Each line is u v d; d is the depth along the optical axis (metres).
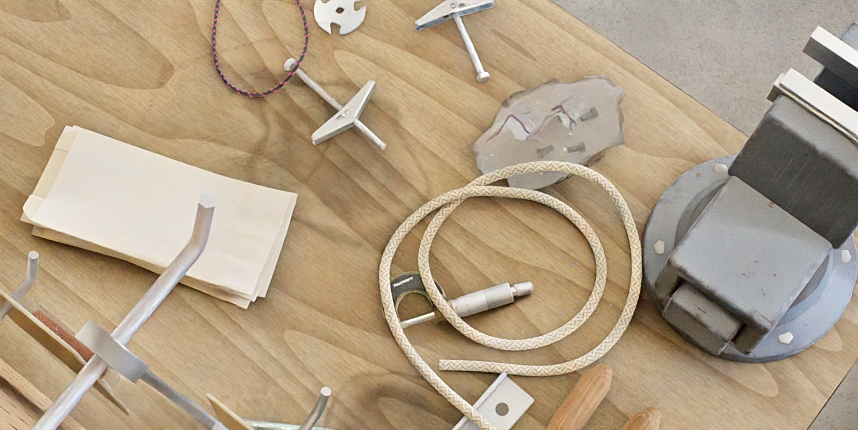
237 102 1.356
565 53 1.368
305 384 1.274
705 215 1.171
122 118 1.352
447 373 1.276
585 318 1.281
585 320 1.284
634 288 1.287
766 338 1.257
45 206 1.297
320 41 1.374
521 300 1.295
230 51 1.372
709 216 1.171
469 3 1.368
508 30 1.375
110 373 1.279
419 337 1.286
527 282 1.285
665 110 1.349
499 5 1.383
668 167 1.332
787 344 1.259
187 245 0.389
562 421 1.237
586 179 1.329
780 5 2.368
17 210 1.326
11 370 1.063
